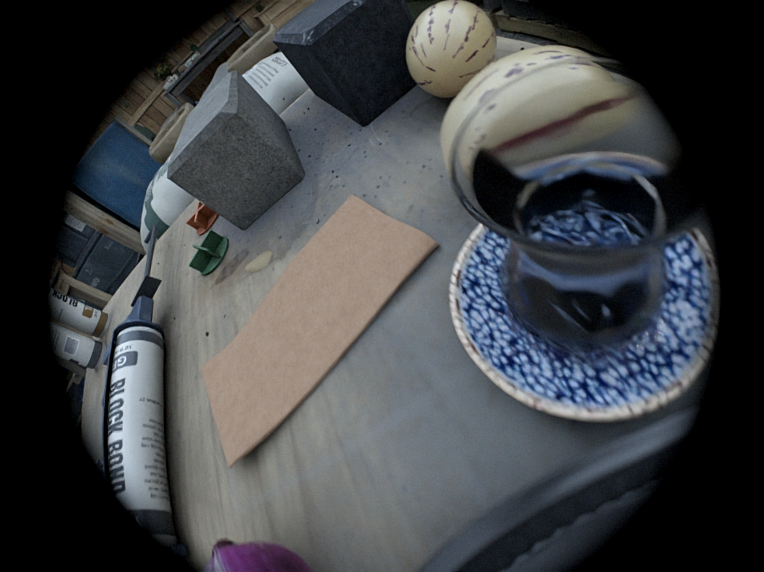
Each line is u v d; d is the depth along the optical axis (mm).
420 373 154
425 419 143
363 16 218
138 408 224
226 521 174
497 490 115
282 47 317
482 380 137
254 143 263
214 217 387
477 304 139
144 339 275
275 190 305
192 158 250
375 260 196
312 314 206
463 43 181
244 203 303
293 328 210
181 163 250
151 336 284
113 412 214
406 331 169
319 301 207
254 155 271
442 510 122
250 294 265
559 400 102
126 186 998
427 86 212
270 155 277
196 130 257
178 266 391
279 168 290
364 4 211
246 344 232
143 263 498
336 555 133
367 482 143
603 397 97
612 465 77
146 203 640
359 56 241
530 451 115
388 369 164
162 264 434
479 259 146
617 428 103
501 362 120
